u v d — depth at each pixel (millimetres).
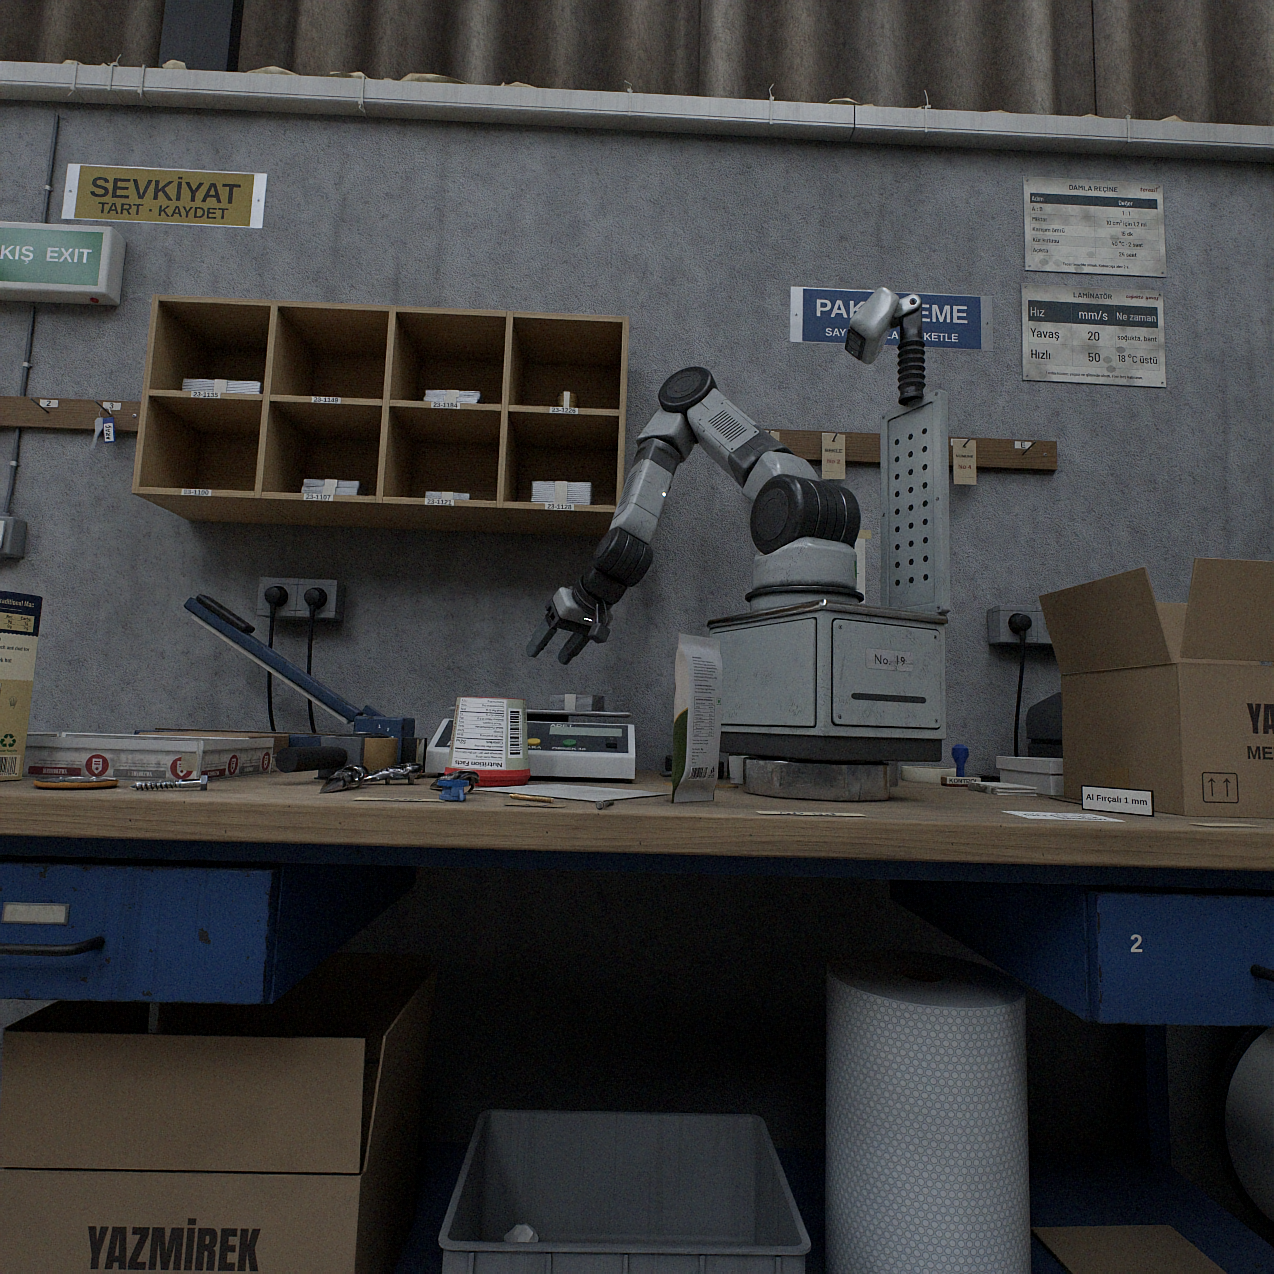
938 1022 1001
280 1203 905
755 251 1670
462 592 1571
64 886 804
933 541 1062
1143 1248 1161
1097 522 1628
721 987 1504
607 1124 1176
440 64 1783
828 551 1075
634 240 1664
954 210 1695
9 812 775
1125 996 825
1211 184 1721
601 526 1509
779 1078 1489
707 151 1692
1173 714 966
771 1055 1493
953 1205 976
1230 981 830
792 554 1076
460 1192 972
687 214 1675
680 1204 1167
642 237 1666
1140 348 1671
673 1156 1174
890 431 1148
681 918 1515
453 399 1461
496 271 1647
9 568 1549
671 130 1690
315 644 1551
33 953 761
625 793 985
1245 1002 828
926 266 1679
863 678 965
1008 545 1617
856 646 965
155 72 1630
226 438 1585
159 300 1422
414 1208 1220
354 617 1559
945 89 1781
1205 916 836
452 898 1506
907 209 1692
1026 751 1572
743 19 1797
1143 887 857
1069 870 841
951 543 1614
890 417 1146
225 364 1602
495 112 1655
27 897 801
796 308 1659
